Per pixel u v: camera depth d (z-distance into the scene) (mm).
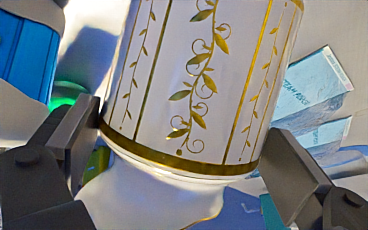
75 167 75
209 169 82
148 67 78
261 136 92
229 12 71
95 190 110
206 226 2076
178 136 79
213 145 80
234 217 1986
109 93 93
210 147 80
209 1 70
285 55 85
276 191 98
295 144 98
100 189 109
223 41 72
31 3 116
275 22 75
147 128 80
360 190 573
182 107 77
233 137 82
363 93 265
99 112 102
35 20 115
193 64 74
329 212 67
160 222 95
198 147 80
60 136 69
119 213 98
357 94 265
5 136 89
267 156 110
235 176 88
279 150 101
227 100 77
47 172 56
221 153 82
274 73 83
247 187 661
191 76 75
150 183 93
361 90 258
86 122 80
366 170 619
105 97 97
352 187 582
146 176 91
